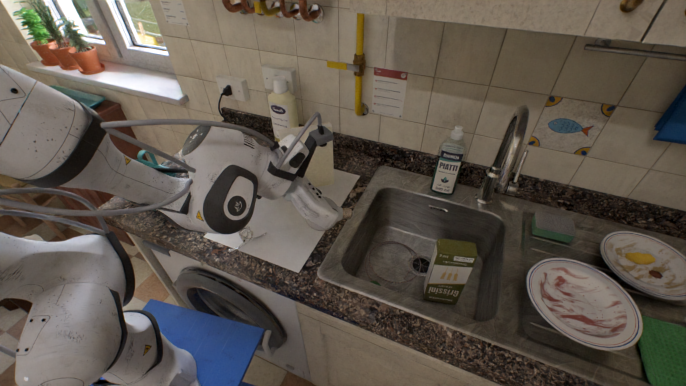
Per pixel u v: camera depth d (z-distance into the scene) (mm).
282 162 550
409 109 1013
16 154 327
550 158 935
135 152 1763
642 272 780
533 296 701
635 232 853
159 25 1198
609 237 844
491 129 950
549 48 771
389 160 1138
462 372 760
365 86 1023
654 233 880
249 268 804
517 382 613
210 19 1094
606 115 812
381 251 1056
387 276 986
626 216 933
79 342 421
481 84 884
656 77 727
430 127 1023
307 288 762
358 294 750
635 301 739
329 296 746
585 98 807
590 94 797
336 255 830
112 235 561
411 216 1069
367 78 1004
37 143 332
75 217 2008
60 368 402
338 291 756
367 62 971
